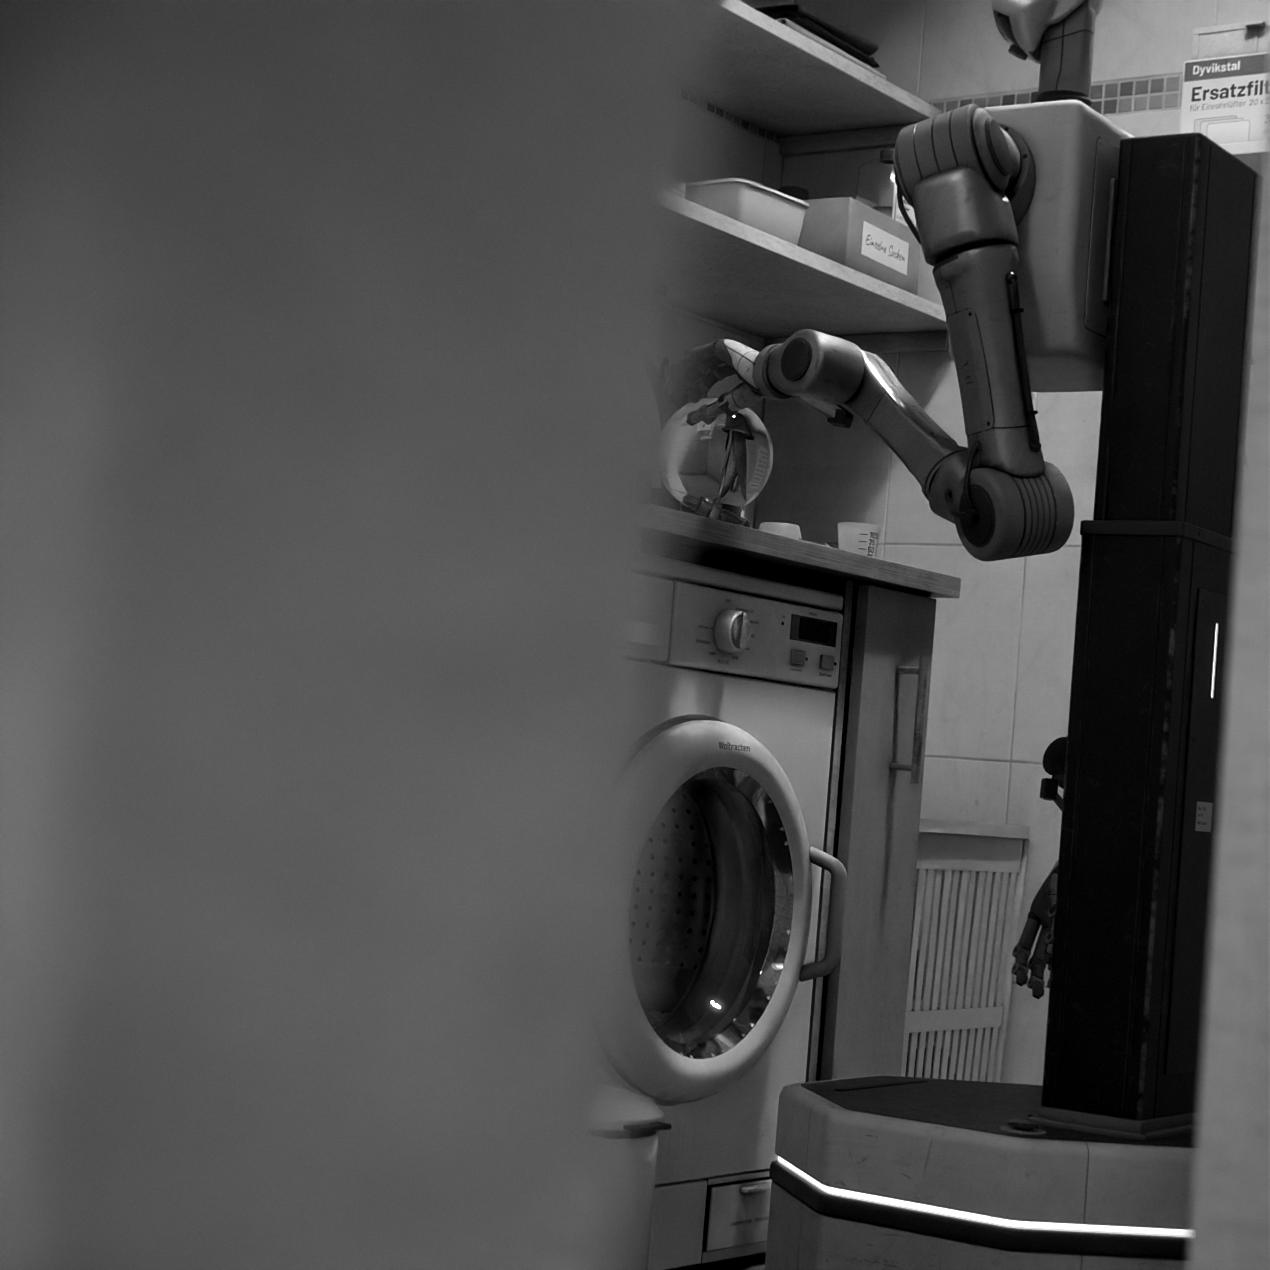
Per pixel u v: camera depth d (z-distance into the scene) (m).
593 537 0.183
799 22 3.750
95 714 0.145
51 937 0.143
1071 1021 2.679
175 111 0.148
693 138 0.191
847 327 4.006
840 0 4.163
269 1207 0.158
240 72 0.153
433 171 0.167
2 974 0.142
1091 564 2.716
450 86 0.168
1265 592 0.902
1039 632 3.833
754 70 3.811
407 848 0.167
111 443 0.145
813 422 4.113
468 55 0.170
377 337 0.163
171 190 0.148
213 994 0.153
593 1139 0.185
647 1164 2.427
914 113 3.974
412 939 0.168
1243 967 0.893
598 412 0.183
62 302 0.144
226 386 0.152
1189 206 2.708
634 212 0.185
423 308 0.167
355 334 0.161
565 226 0.179
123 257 0.145
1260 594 0.903
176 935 0.150
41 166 0.146
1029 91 3.936
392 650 0.165
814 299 3.804
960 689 3.904
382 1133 0.166
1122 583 2.694
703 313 3.989
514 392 0.175
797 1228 2.738
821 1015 3.332
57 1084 0.143
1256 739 0.898
